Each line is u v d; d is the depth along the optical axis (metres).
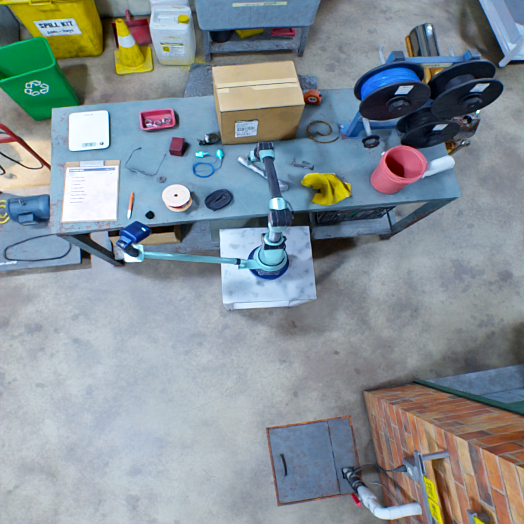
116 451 2.054
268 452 2.104
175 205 1.494
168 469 2.047
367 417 2.188
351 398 2.212
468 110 1.294
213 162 1.632
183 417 2.127
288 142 1.681
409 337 2.331
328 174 1.584
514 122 2.829
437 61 1.225
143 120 1.655
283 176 1.634
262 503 2.028
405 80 1.155
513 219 2.600
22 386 2.113
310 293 1.643
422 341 2.329
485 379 2.282
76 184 1.562
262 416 2.156
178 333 2.254
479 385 2.270
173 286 2.327
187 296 2.316
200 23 2.402
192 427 2.116
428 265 2.467
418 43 2.517
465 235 2.542
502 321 2.395
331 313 2.343
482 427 1.298
